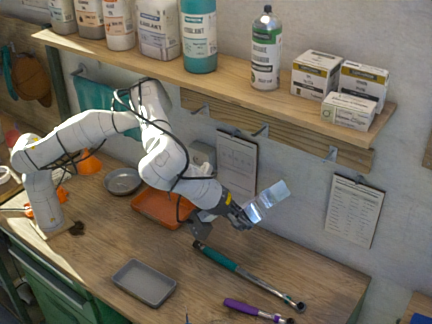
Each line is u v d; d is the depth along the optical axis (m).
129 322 1.647
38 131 2.018
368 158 1.089
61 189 1.628
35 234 1.459
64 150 1.249
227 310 1.218
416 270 1.184
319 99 0.993
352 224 1.230
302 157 1.237
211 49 1.091
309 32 1.038
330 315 1.193
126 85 1.536
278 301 1.238
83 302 1.452
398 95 0.981
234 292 1.268
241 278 1.308
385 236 1.194
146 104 1.106
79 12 1.298
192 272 1.330
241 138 1.329
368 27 0.946
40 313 2.080
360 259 1.290
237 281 1.300
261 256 1.376
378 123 0.924
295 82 1.008
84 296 1.445
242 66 1.153
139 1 1.134
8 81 1.846
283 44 1.097
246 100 1.008
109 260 1.370
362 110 0.888
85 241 1.435
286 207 1.368
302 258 1.365
